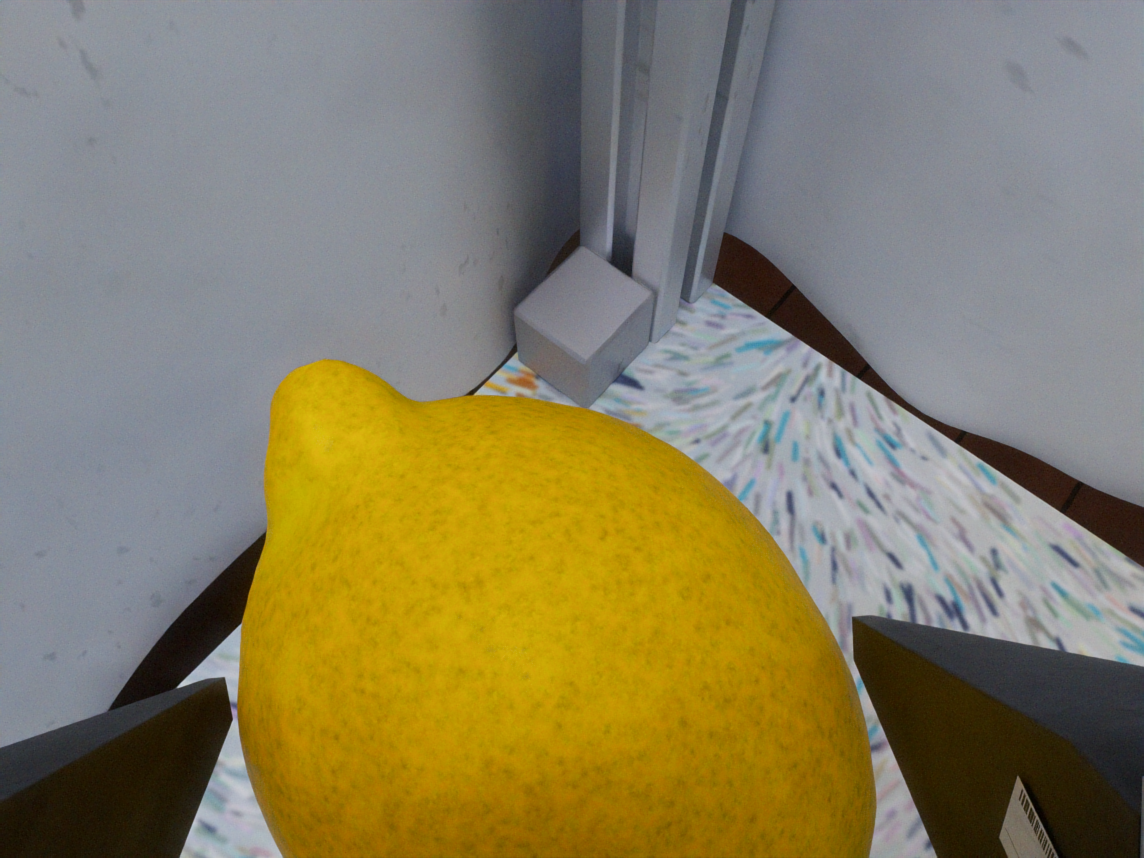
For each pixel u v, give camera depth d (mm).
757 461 349
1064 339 293
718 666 100
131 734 94
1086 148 237
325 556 104
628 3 250
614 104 280
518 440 110
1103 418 315
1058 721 68
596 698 94
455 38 235
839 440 354
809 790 104
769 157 350
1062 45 226
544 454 109
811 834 103
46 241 189
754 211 378
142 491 266
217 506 301
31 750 89
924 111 275
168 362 240
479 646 94
